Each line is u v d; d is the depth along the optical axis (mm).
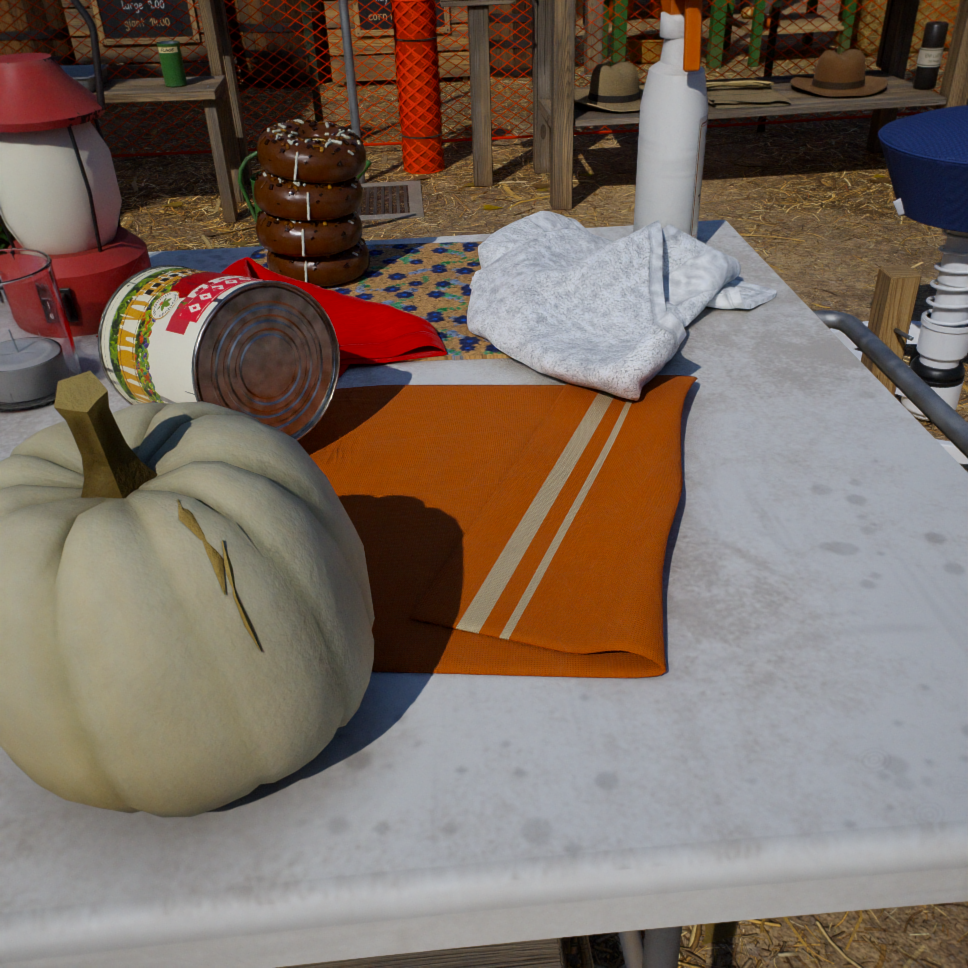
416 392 702
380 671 462
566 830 385
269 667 348
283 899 368
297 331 599
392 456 628
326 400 626
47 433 386
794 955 1122
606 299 756
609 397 683
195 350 551
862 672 453
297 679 357
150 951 364
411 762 415
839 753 414
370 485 600
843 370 714
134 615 327
